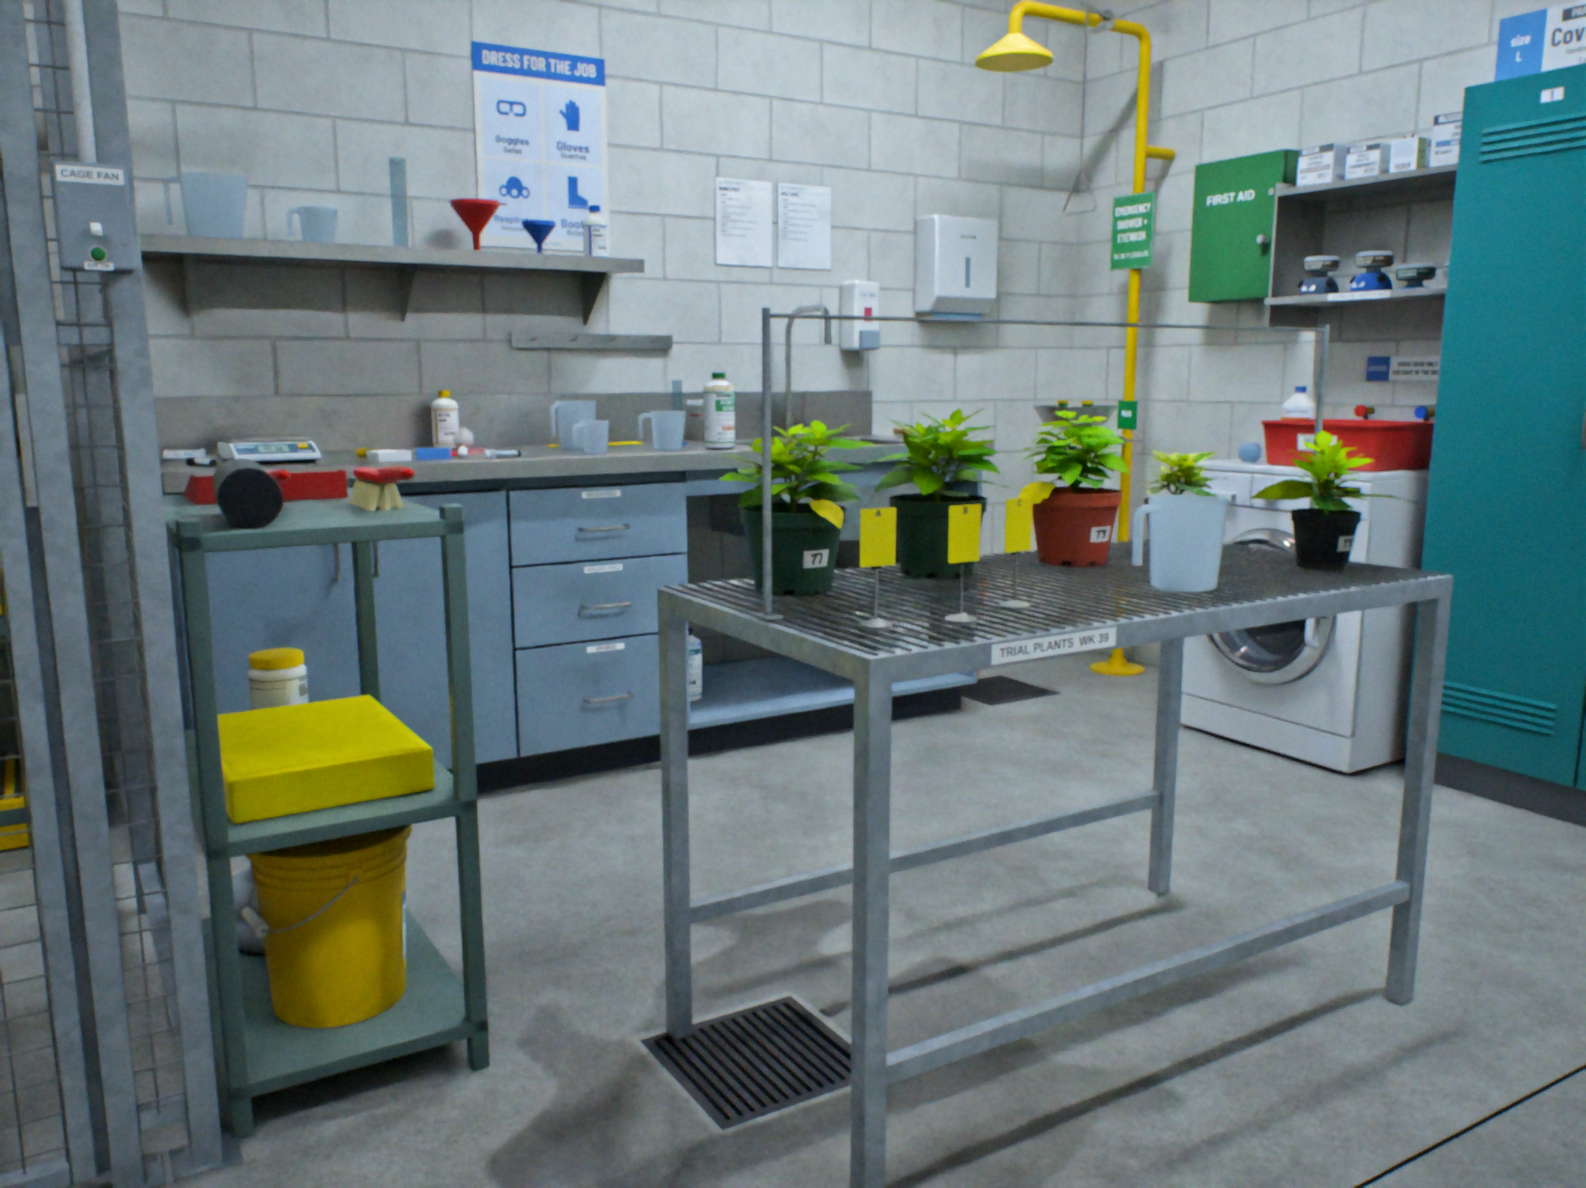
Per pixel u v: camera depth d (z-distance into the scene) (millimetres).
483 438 3814
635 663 3465
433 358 3726
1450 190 3652
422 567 3119
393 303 3643
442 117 3635
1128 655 4923
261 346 3478
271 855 1917
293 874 1926
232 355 3444
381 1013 2034
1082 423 4350
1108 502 2143
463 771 1932
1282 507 3565
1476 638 3247
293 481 2149
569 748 3402
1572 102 2929
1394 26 3751
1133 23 4299
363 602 2433
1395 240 3811
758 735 3807
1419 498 3449
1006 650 1604
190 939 1713
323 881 1929
